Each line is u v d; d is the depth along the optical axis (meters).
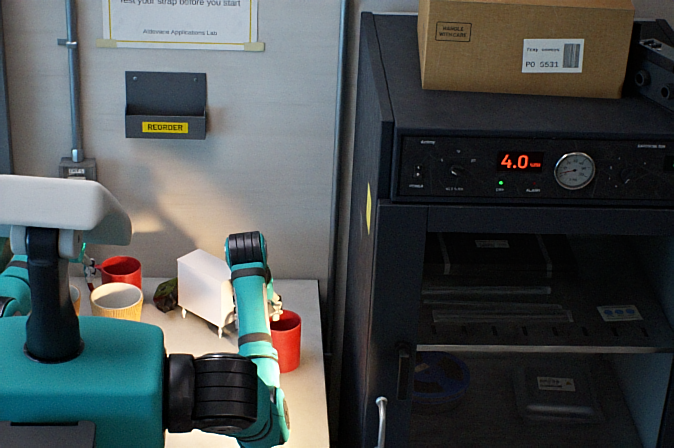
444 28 2.314
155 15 2.715
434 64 2.346
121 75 2.773
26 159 2.851
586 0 2.321
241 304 2.352
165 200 2.913
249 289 2.360
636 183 2.293
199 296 2.781
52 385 1.800
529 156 2.258
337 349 3.115
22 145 2.836
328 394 3.149
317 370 2.707
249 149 2.866
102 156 2.857
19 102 2.790
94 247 2.958
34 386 1.797
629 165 2.276
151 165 2.872
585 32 2.313
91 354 1.865
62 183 1.765
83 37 2.731
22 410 1.803
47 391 1.794
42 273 1.781
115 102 2.801
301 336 2.810
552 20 2.304
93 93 2.789
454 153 2.249
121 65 2.763
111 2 2.698
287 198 2.925
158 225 2.940
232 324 2.838
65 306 1.841
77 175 2.825
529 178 2.278
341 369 3.141
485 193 2.288
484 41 2.324
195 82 2.785
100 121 2.819
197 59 2.765
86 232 1.850
